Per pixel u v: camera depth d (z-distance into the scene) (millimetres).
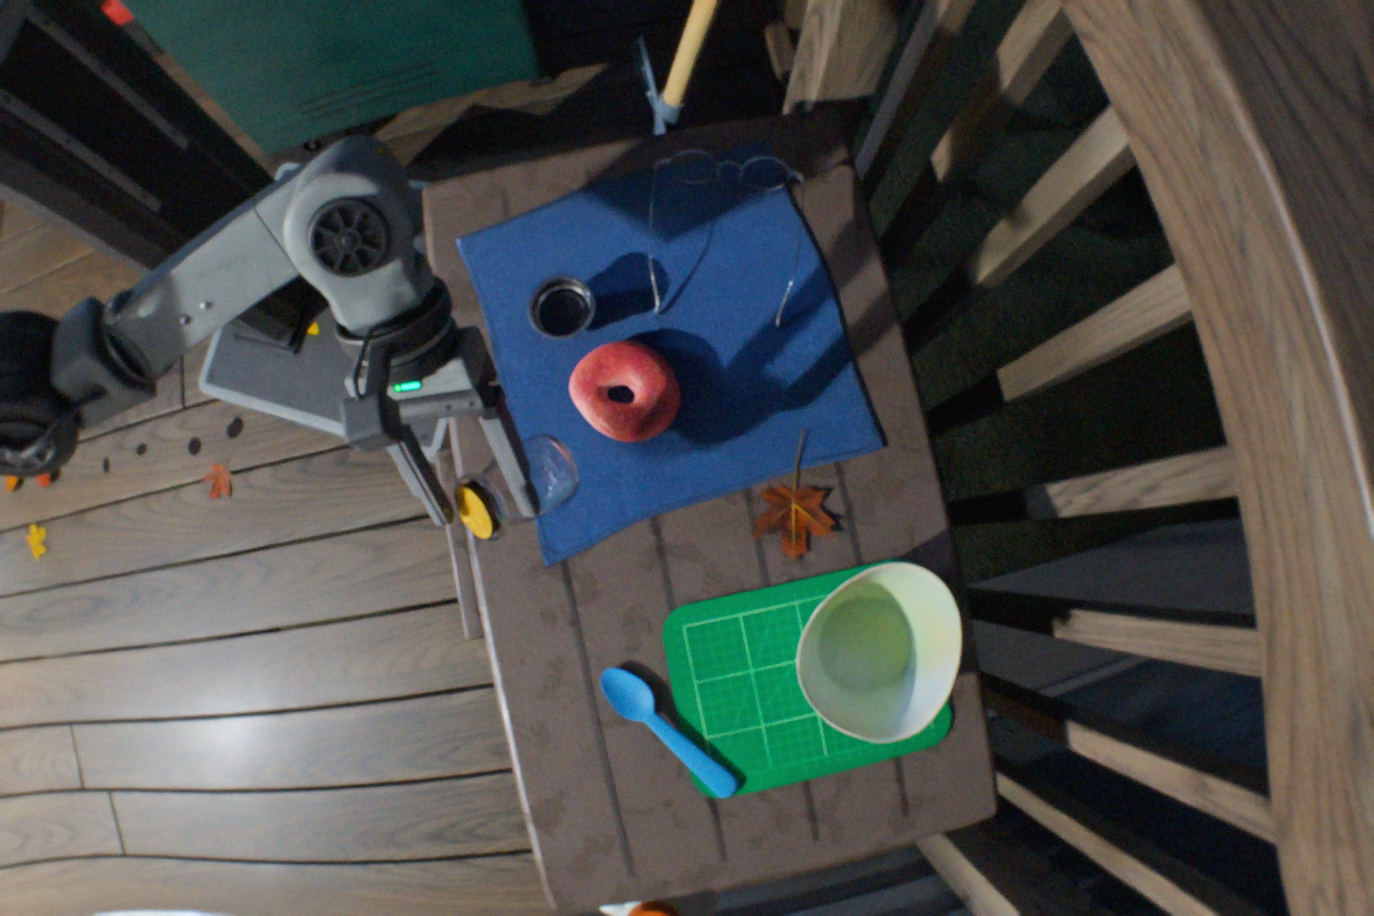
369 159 318
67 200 473
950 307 759
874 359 625
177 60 815
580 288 609
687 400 620
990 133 610
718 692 582
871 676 578
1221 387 326
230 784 1077
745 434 615
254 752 1087
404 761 1088
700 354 626
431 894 1053
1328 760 260
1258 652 349
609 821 569
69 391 341
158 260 628
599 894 559
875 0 677
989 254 641
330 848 1063
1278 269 226
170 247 632
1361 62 224
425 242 957
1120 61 335
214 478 1156
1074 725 615
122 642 1113
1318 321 210
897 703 551
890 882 967
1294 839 282
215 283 361
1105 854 551
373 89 1058
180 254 364
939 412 853
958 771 572
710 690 583
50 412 329
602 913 1041
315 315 944
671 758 577
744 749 575
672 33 1277
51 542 1140
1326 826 263
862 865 1040
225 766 1082
